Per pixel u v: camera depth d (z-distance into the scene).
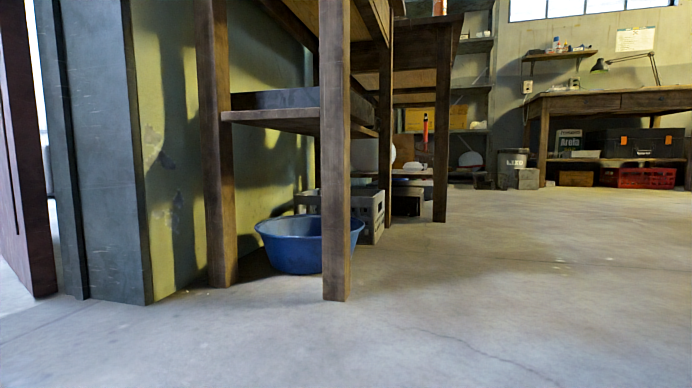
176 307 0.571
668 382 0.377
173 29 0.617
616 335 0.477
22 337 0.477
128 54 0.529
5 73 0.547
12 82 0.554
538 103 2.806
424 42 1.251
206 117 0.619
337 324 0.511
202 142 0.628
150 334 0.484
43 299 0.605
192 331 0.492
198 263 0.701
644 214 1.469
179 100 0.636
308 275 0.724
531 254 0.873
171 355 0.432
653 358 0.422
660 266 0.775
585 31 3.039
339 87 0.543
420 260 0.826
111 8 0.519
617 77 3.014
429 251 0.905
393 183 2.059
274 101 0.662
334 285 0.588
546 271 0.744
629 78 2.990
